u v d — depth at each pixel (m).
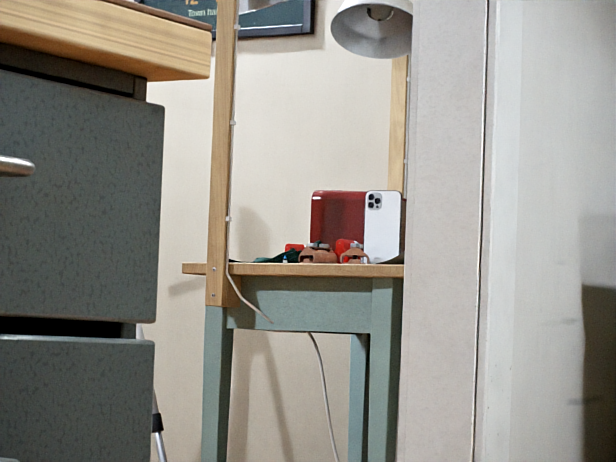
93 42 1.072
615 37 3.457
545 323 3.176
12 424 1.037
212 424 3.431
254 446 4.164
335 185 4.097
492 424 2.950
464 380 2.940
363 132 4.069
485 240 2.943
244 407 4.185
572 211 3.277
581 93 3.312
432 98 3.003
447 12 2.998
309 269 3.301
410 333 2.996
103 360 1.110
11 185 1.035
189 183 4.304
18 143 1.040
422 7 3.023
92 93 1.099
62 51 1.081
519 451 3.087
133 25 1.105
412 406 2.985
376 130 4.052
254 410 4.170
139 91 1.170
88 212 1.097
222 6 3.414
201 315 4.262
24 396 1.046
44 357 1.062
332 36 3.907
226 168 3.386
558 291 3.224
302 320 3.356
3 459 1.004
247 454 4.172
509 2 2.998
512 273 3.011
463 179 2.964
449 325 2.960
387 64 4.048
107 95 1.112
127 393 1.131
